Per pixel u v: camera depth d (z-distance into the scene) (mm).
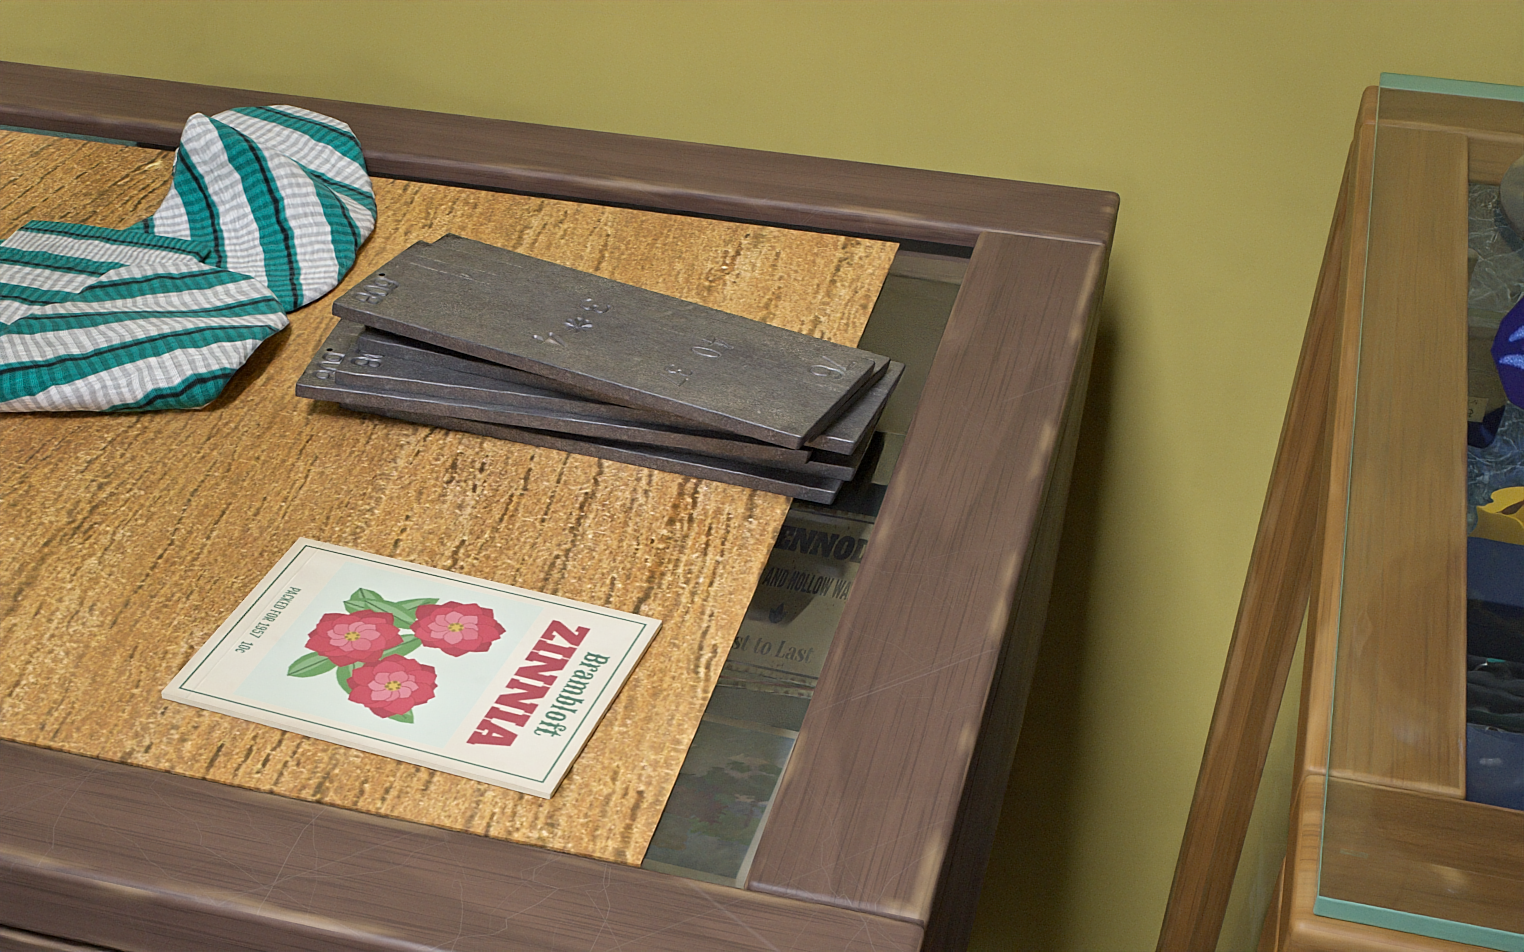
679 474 709
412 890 553
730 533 683
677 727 611
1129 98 850
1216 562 959
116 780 587
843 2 861
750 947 535
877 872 555
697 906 546
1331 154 839
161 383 733
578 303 726
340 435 730
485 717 612
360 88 947
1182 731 1016
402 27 924
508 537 683
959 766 586
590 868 558
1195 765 1026
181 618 654
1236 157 851
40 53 984
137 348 743
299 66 949
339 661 632
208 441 729
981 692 610
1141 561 970
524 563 672
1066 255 802
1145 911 1086
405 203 859
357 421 737
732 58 889
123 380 733
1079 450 946
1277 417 910
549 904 548
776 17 873
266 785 595
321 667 630
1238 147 848
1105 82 849
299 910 548
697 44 889
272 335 782
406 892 552
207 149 825
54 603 661
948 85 868
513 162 869
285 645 639
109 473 715
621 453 712
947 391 731
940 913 589
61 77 940
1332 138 836
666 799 588
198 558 678
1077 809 1061
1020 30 847
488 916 545
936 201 837
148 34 962
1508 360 622
